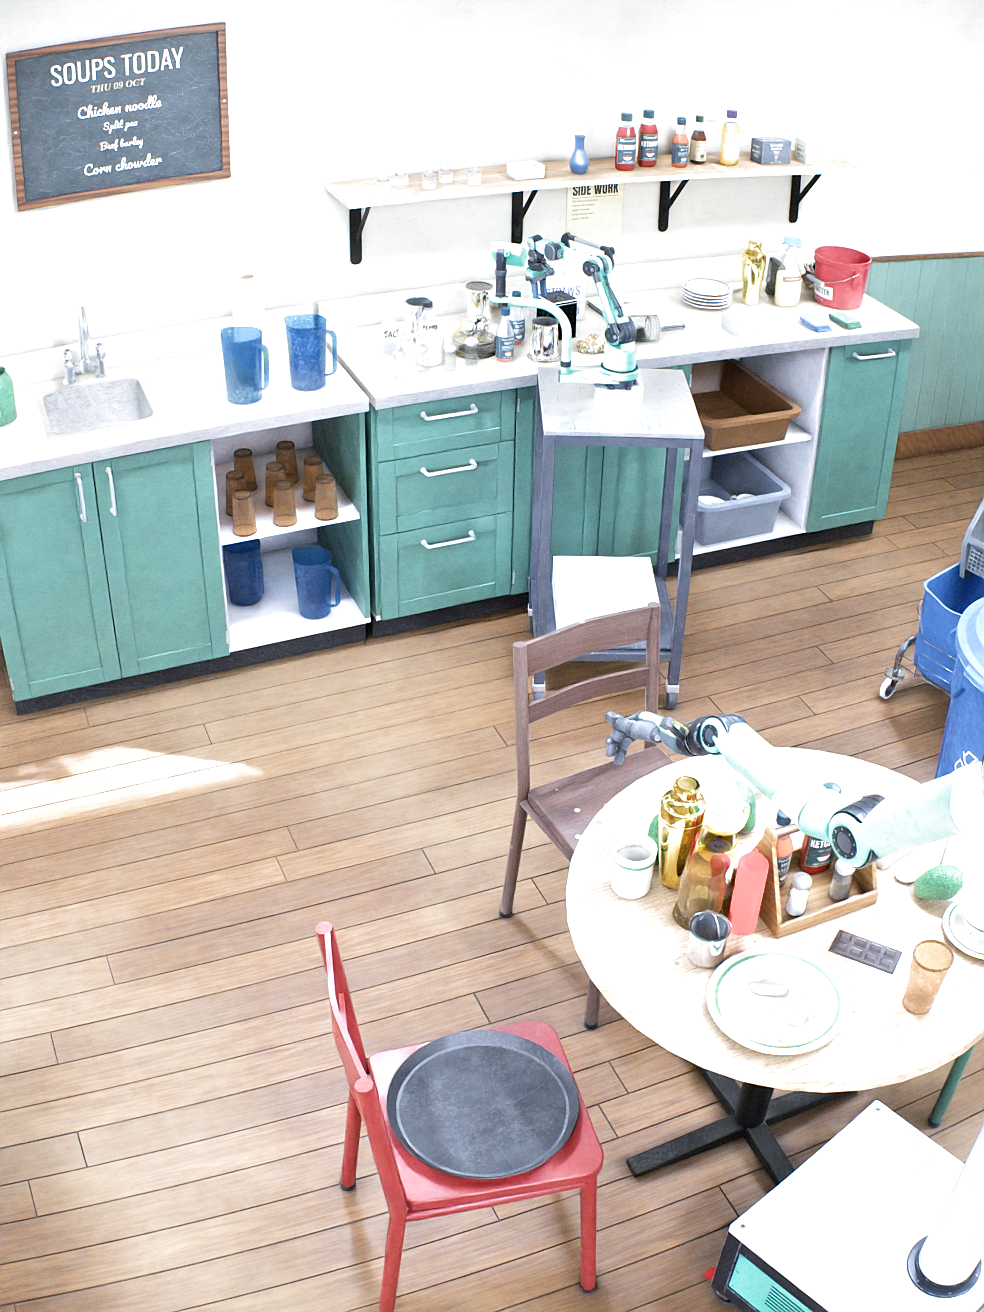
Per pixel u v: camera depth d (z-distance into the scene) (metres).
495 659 4.557
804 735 4.233
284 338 4.453
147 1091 3.102
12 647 4.067
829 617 4.777
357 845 3.827
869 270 5.222
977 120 5.011
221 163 4.076
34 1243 2.721
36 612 4.046
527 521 4.540
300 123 4.112
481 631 4.688
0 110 3.720
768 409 4.875
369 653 4.579
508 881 3.516
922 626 4.236
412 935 3.548
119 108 3.852
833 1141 2.635
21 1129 2.982
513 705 4.354
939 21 4.696
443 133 4.305
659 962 2.466
